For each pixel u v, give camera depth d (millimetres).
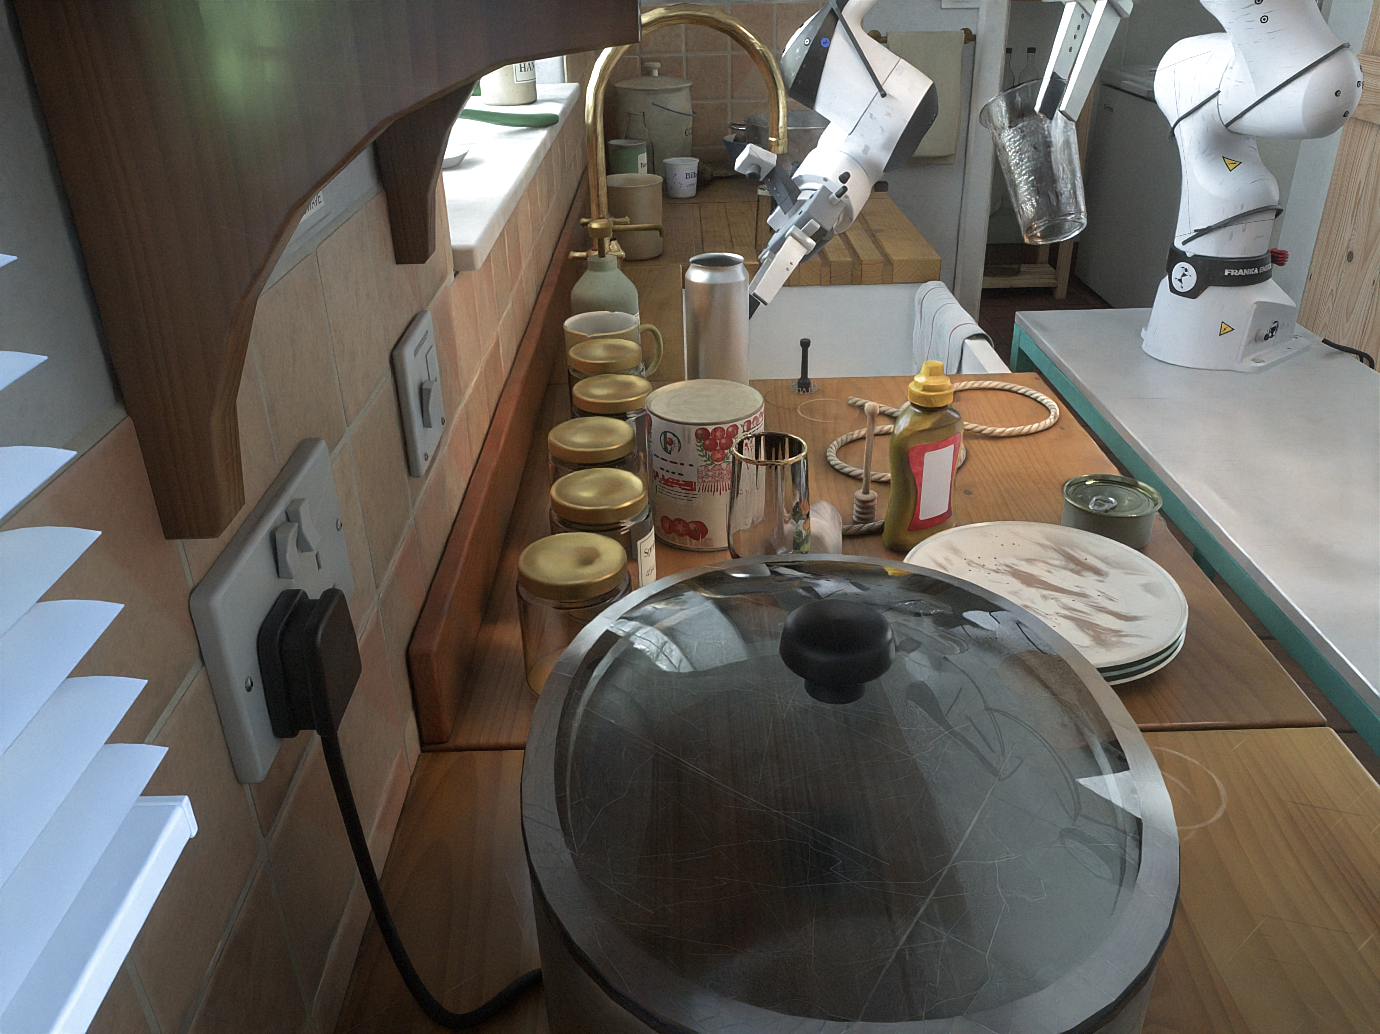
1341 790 666
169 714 379
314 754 520
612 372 1083
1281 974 550
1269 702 742
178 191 322
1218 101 1309
